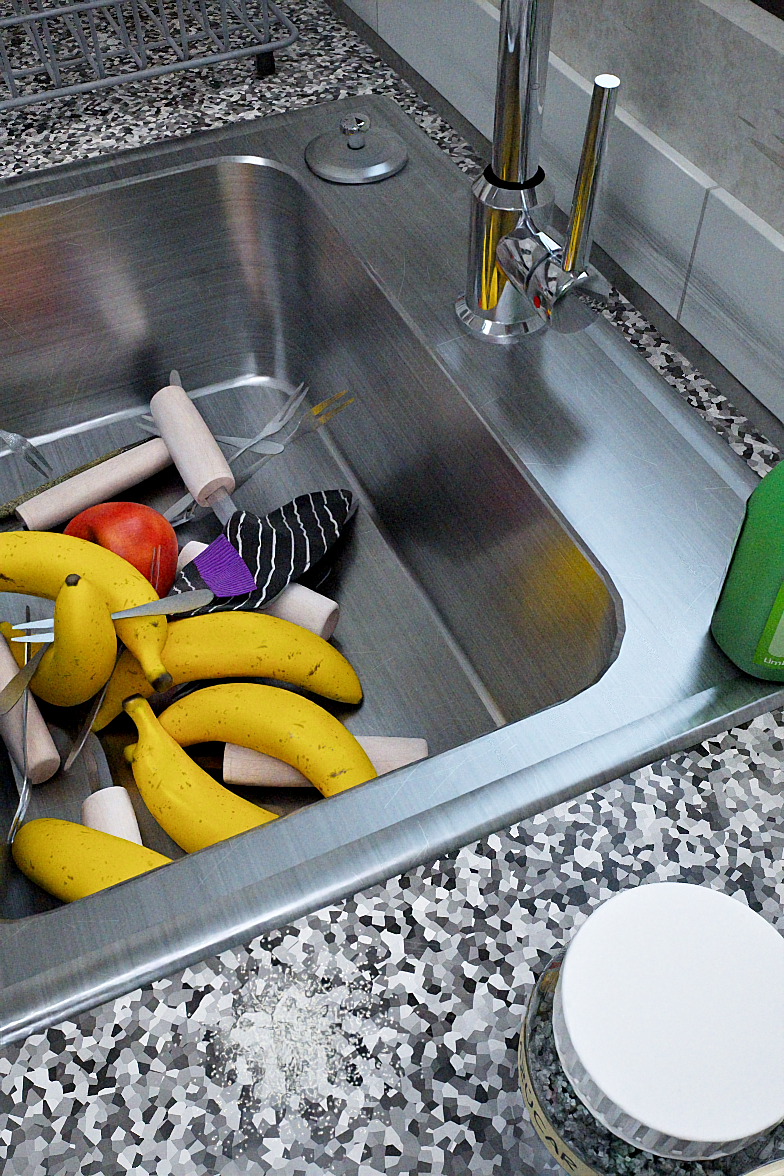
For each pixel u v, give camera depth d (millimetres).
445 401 556
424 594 668
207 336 771
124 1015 342
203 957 353
